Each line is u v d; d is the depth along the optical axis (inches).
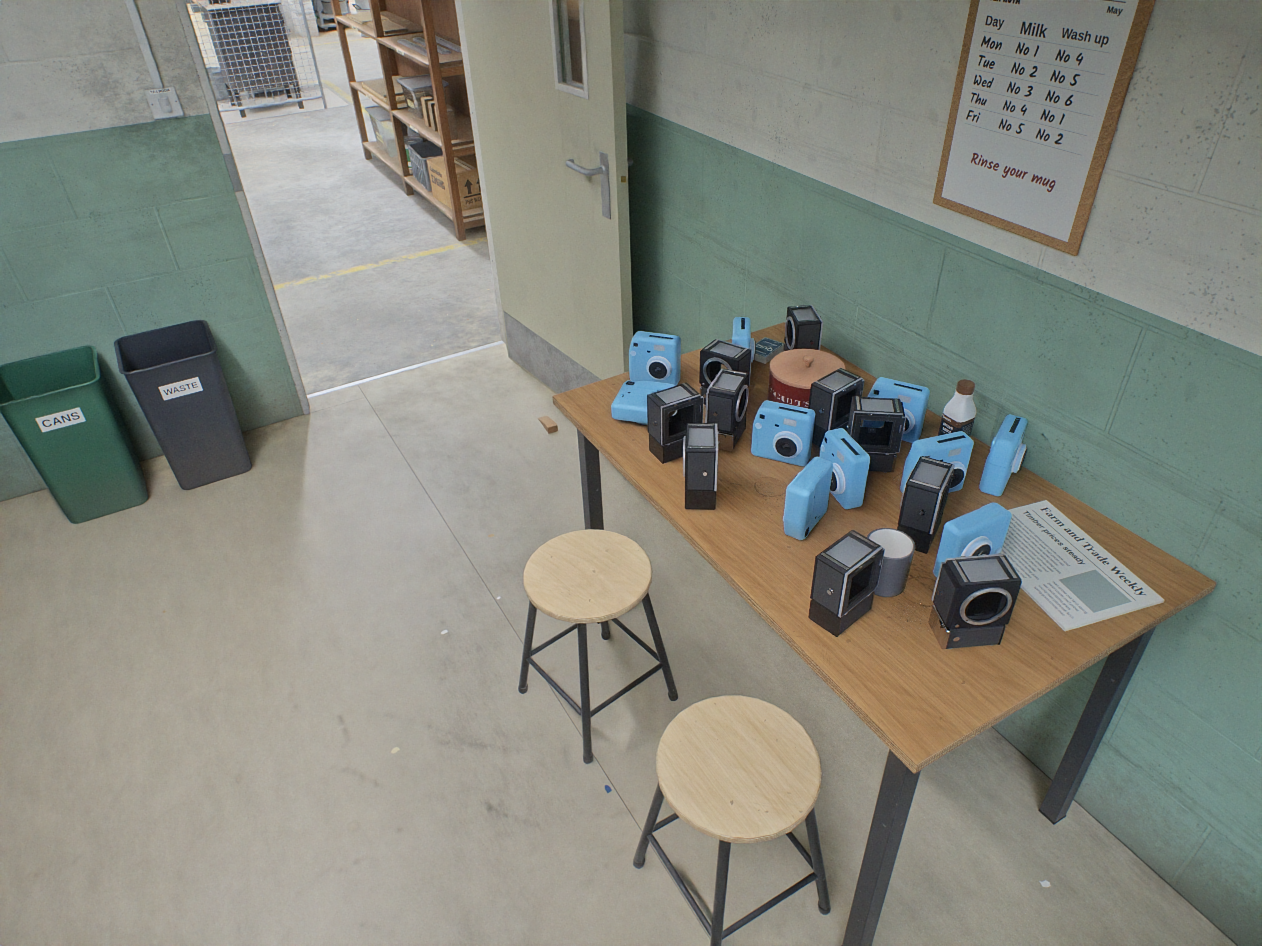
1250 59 48.18
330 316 163.90
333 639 97.02
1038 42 57.93
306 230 200.98
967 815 77.53
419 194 219.26
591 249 112.02
